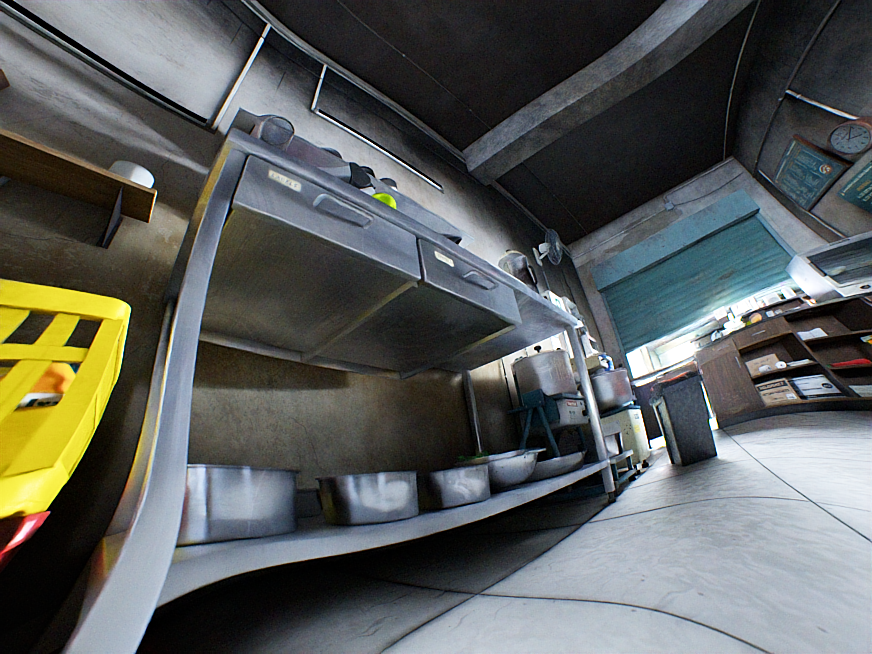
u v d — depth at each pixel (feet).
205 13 4.842
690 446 4.664
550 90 9.480
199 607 2.010
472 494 2.253
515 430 6.835
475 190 10.827
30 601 1.827
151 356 2.608
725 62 8.830
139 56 3.645
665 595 1.260
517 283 3.835
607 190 14.243
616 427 6.310
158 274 2.913
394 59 8.091
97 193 2.539
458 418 5.692
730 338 9.446
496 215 11.270
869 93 7.215
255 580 2.380
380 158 7.266
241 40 5.241
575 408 5.715
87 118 2.951
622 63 7.766
